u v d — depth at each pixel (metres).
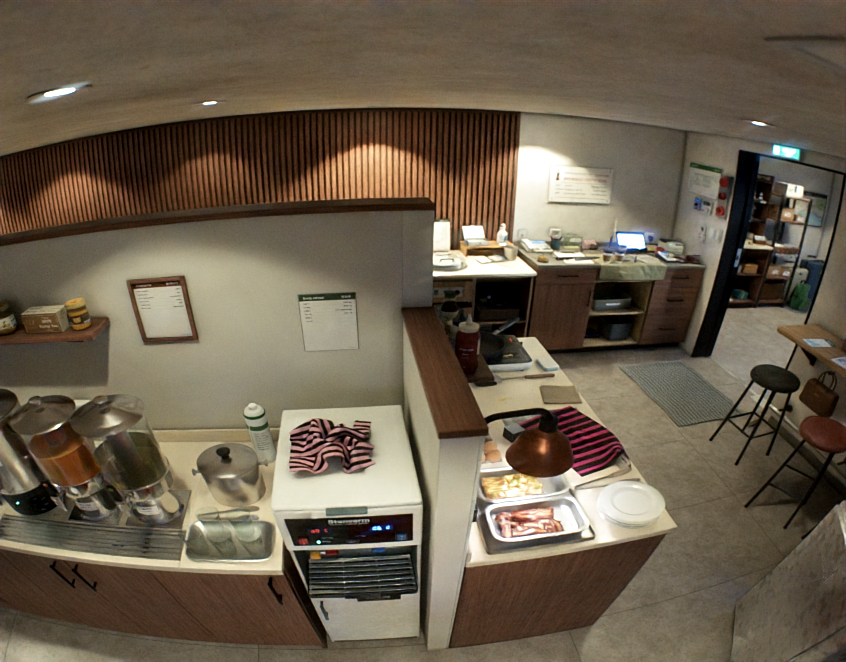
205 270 1.284
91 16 0.240
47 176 3.033
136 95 0.893
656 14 0.297
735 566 1.865
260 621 1.336
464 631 1.481
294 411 1.410
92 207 3.260
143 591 1.186
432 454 1.014
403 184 3.557
